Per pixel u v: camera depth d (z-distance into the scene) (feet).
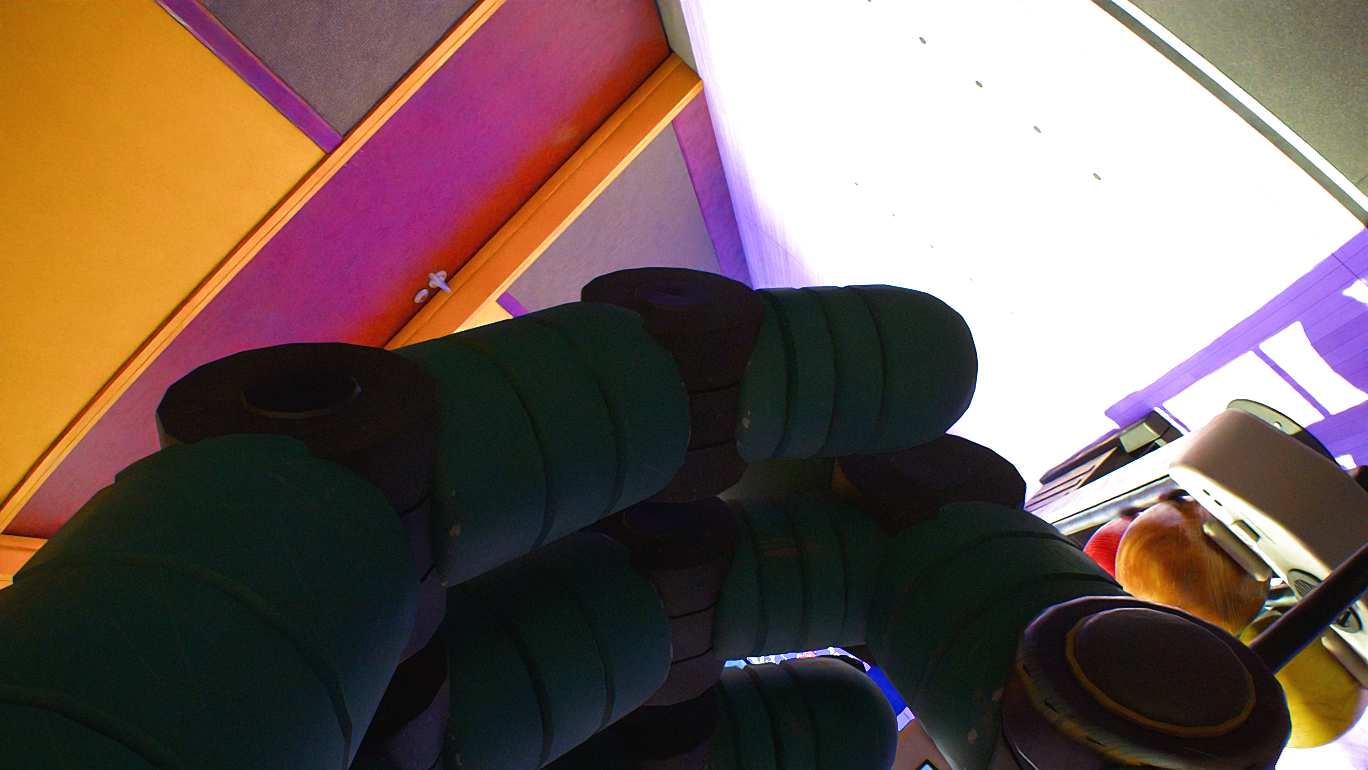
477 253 10.376
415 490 0.347
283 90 6.291
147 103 5.592
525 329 0.416
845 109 8.124
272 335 8.812
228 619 0.251
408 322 10.394
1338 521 3.962
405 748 0.387
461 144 8.856
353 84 6.753
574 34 8.927
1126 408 8.580
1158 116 5.037
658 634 0.482
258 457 0.307
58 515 8.294
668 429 0.427
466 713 0.416
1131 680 0.395
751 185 12.163
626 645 0.470
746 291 0.480
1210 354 6.620
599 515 0.427
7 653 0.224
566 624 0.455
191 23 5.400
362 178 8.185
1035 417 10.819
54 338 6.321
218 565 0.263
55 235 5.743
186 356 8.136
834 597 0.523
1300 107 4.136
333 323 9.385
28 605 0.243
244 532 0.276
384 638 0.304
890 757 0.602
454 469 0.360
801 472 0.597
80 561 0.262
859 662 0.650
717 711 0.575
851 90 7.740
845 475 0.558
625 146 10.365
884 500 0.536
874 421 0.478
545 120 9.576
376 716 0.386
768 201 12.145
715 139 11.736
